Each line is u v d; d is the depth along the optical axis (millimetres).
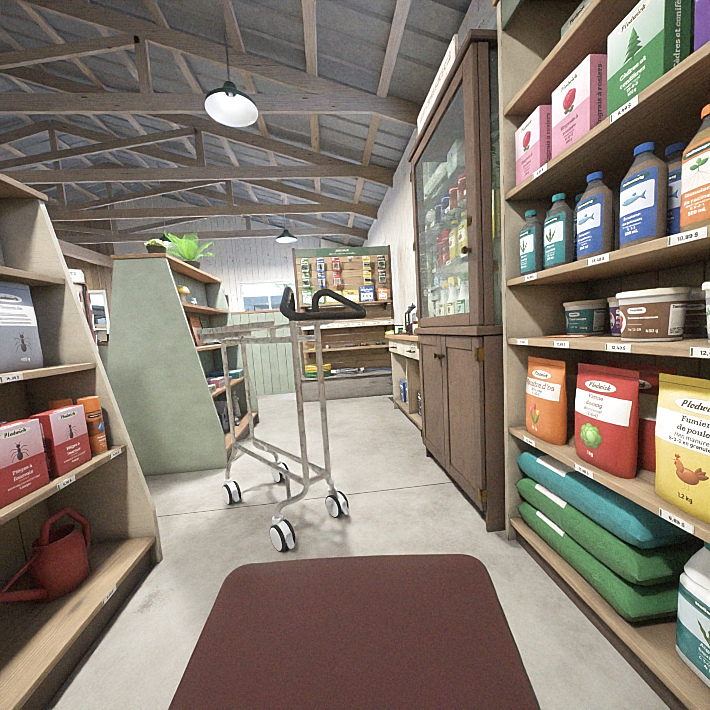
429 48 2285
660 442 663
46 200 1086
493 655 391
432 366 1775
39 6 2457
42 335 1106
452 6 1981
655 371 780
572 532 930
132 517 1203
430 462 1977
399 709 336
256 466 2086
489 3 1675
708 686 627
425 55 2346
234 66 2644
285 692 359
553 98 869
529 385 1092
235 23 2394
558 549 997
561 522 974
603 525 826
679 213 657
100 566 1065
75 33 2918
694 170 559
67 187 6108
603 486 859
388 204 4372
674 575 745
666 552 751
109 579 1004
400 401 3178
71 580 963
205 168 3785
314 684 365
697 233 543
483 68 1103
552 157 890
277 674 379
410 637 414
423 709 335
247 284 7554
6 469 766
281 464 1844
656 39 599
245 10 2310
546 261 947
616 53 684
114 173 3685
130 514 1201
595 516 847
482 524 1342
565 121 834
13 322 902
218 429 2058
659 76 599
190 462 2060
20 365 912
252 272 7500
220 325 2976
